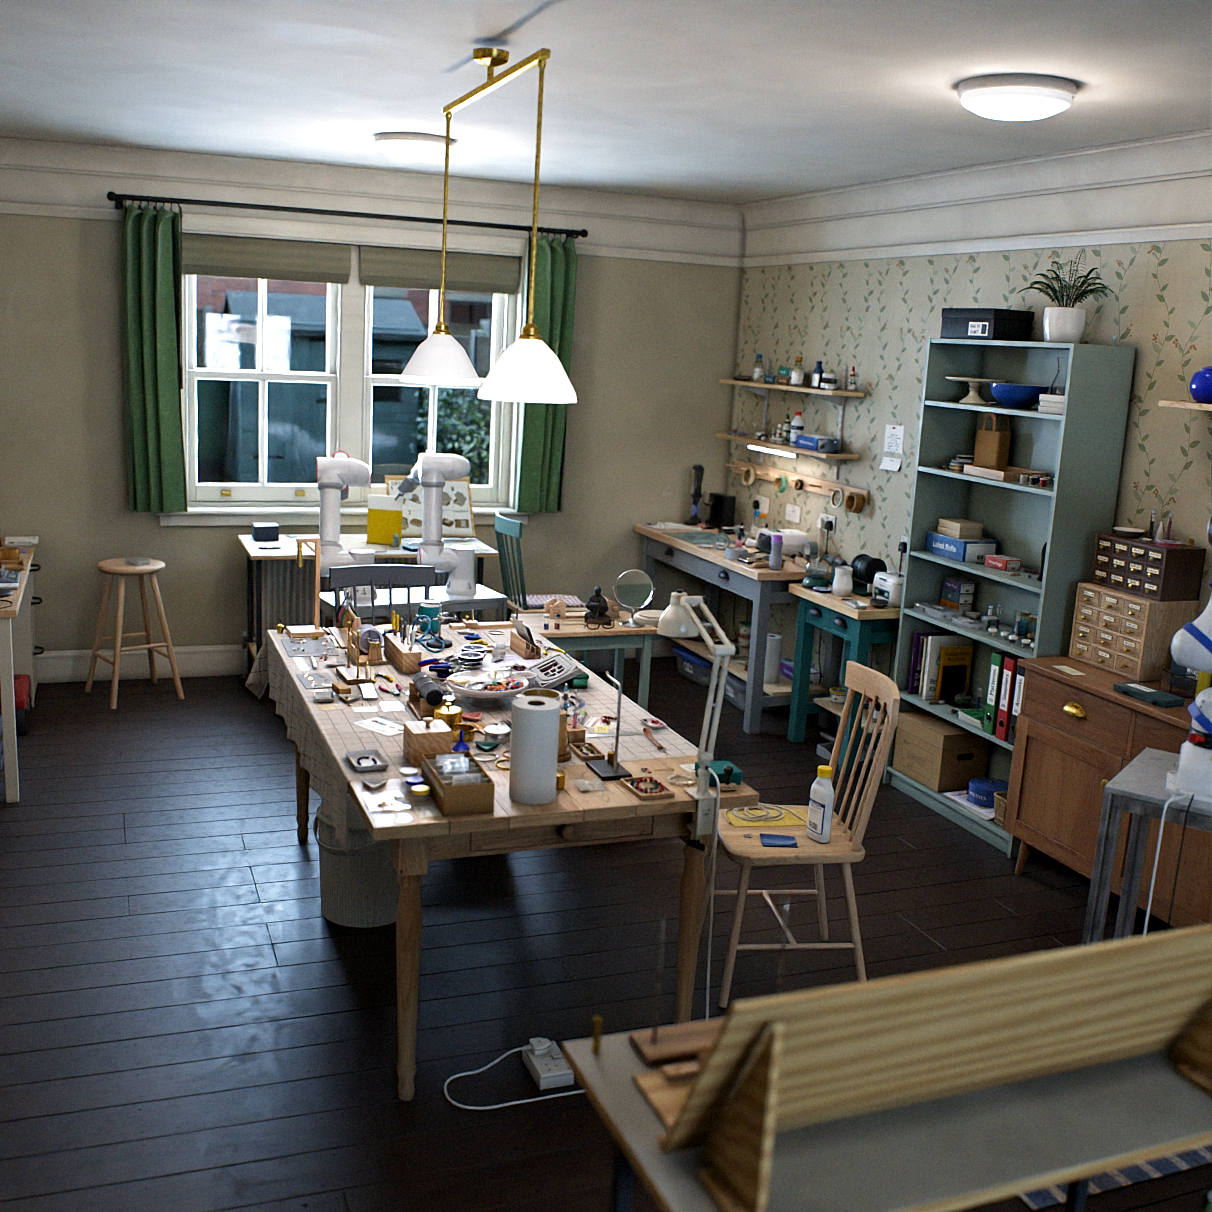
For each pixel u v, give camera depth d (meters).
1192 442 4.267
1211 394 3.997
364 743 3.330
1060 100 3.490
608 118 4.531
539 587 7.208
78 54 3.812
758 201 6.790
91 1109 2.936
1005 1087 1.879
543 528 7.143
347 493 6.248
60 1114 2.907
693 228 7.089
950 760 5.186
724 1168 1.621
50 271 5.969
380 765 3.125
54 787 4.942
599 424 7.133
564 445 6.934
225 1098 3.014
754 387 6.976
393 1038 3.321
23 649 5.859
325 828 3.901
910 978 1.553
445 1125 2.963
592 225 6.877
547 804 2.971
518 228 6.593
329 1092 3.065
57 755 5.301
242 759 5.389
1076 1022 1.800
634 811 3.002
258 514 6.524
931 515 5.313
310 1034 3.316
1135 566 4.291
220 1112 2.958
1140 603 4.210
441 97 4.286
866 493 6.101
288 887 4.185
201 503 6.518
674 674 7.171
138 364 6.046
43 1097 2.966
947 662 5.290
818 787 3.592
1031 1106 1.832
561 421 6.852
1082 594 4.466
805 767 5.687
